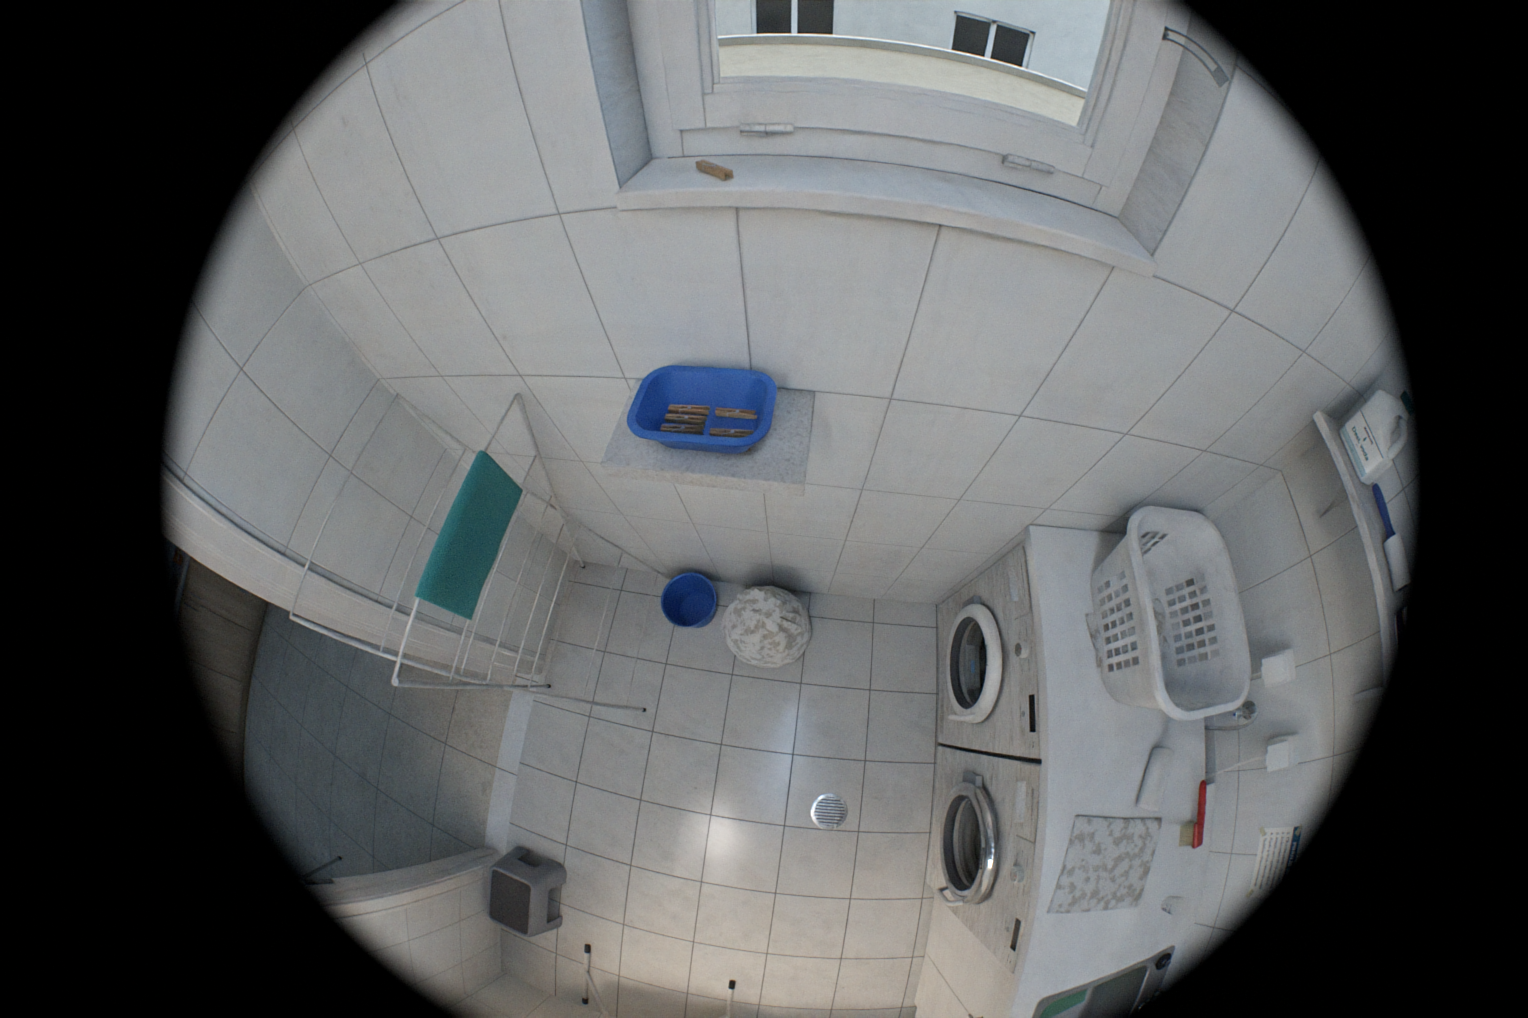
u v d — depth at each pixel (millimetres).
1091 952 460
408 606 930
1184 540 832
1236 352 453
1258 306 370
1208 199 287
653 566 1813
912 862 1269
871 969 1016
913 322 563
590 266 526
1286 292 325
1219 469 709
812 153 462
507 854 1134
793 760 1497
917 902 1175
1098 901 534
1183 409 592
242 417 394
